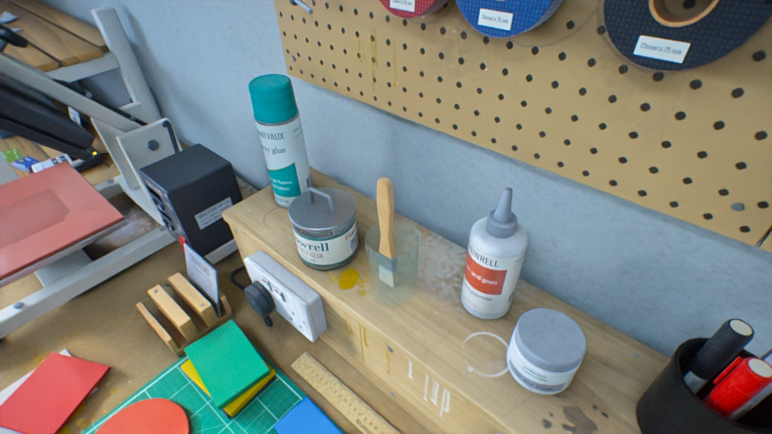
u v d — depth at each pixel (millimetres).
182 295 693
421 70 468
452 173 557
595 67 345
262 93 542
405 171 621
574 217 465
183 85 1021
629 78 333
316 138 740
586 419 402
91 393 614
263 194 698
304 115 727
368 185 706
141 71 1100
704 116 313
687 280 416
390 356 516
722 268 388
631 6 280
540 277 547
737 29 251
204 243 751
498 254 419
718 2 252
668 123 331
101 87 1549
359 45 513
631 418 403
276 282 587
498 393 425
